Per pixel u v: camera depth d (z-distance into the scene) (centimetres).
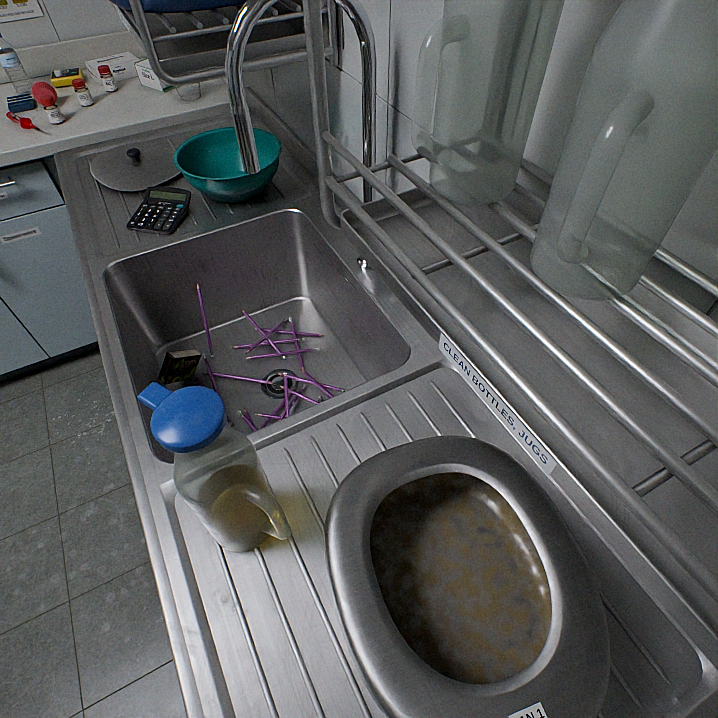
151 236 108.3
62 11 162.0
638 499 27.9
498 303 32.1
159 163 125.3
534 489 57.8
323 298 121.8
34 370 198.0
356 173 54.1
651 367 42.8
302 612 58.2
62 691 127.0
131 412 76.7
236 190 109.4
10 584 144.5
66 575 145.9
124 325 97.0
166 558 62.0
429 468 60.0
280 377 114.8
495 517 65.0
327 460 71.4
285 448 72.7
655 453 24.8
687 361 35.0
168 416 44.3
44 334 181.6
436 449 61.4
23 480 166.5
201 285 116.2
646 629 56.4
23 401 188.3
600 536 63.4
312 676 54.0
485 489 66.4
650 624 56.7
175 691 126.6
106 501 161.0
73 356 202.4
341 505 56.9
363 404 77.8
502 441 72.9
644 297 46.8
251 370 116.7
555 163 53.6
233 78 62.7
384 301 92.4
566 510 65.8
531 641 55.5
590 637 47.6
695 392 41.0
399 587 59.5
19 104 149.2
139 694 126.3
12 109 149.2
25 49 162.8
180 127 142.2
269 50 83.2
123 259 102.6
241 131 67.9
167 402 45.4
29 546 151.7
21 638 135.1
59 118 143.6
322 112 46.7
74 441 176.2
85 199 118.7
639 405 40.2
